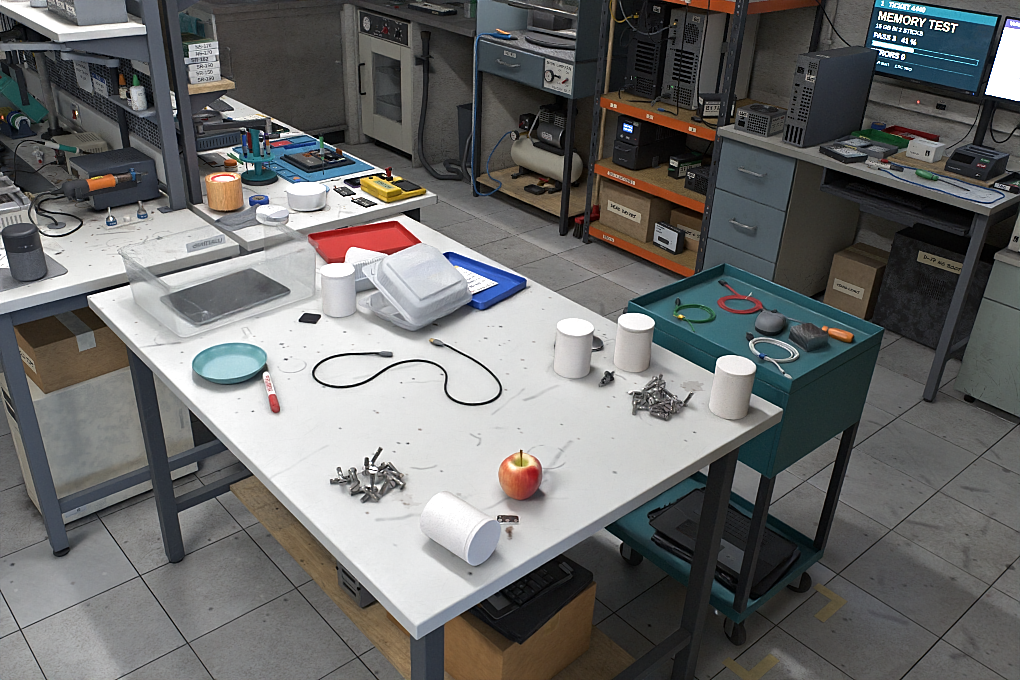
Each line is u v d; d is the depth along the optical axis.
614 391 1.832
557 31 4.630
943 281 3.605
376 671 2.183
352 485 1.502
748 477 2.919
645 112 4.026
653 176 4.222
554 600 1.859
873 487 2.900
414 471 1.574
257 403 1.740
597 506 1.512
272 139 3.284
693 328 2.106
